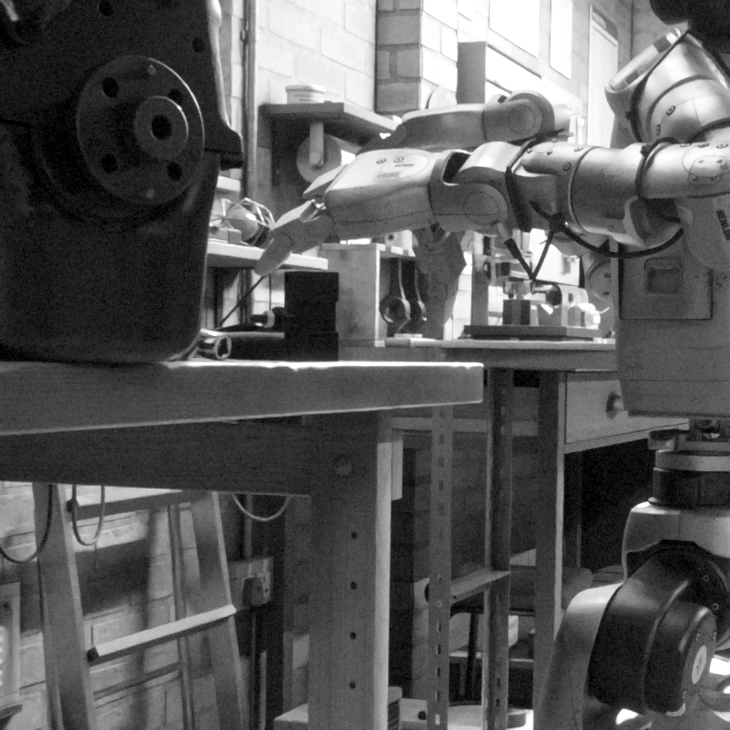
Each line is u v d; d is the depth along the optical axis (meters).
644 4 5.536
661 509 1.214
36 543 2.207
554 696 1.144
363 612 1.427
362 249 2.816
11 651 2.180
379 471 1.423
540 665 2.736
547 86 4.481
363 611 1.427
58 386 0.852
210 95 0.899
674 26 5.508
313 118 2.889
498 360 2.384
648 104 1.051
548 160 1.016
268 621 2.892
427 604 3.479
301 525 3.086
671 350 1.178
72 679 2.159
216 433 1.505
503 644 2.709
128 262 0.864
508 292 3.107
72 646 2.157
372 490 1.421
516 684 4.045
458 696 3.400
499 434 2.700
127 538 2.477
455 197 1.044
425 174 1.063
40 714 2.267
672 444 1.232
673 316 1.168
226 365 1.033
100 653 2.172
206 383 1.008
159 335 0.884
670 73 1.055
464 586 2.510
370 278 2.813
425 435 2.793
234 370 1.043
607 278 1.455
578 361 2.346
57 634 2.164
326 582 1.437
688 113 1.009
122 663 2.473
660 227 0.985
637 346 1.189
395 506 3.385
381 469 1.427
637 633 1.121
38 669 2.259
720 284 1.152
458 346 2.388
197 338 0.910
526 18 4.357
